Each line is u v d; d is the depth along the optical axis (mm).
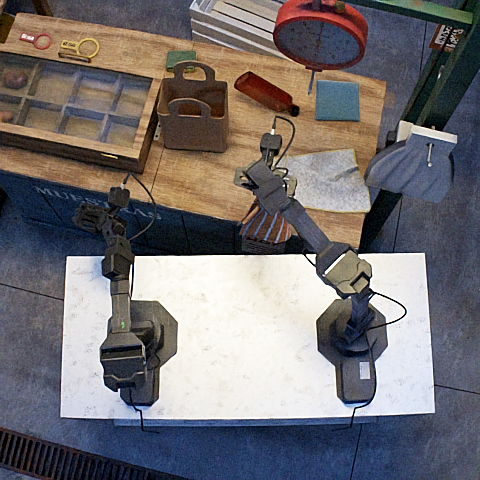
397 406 1920
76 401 1922
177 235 2512
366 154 2166
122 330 1578
